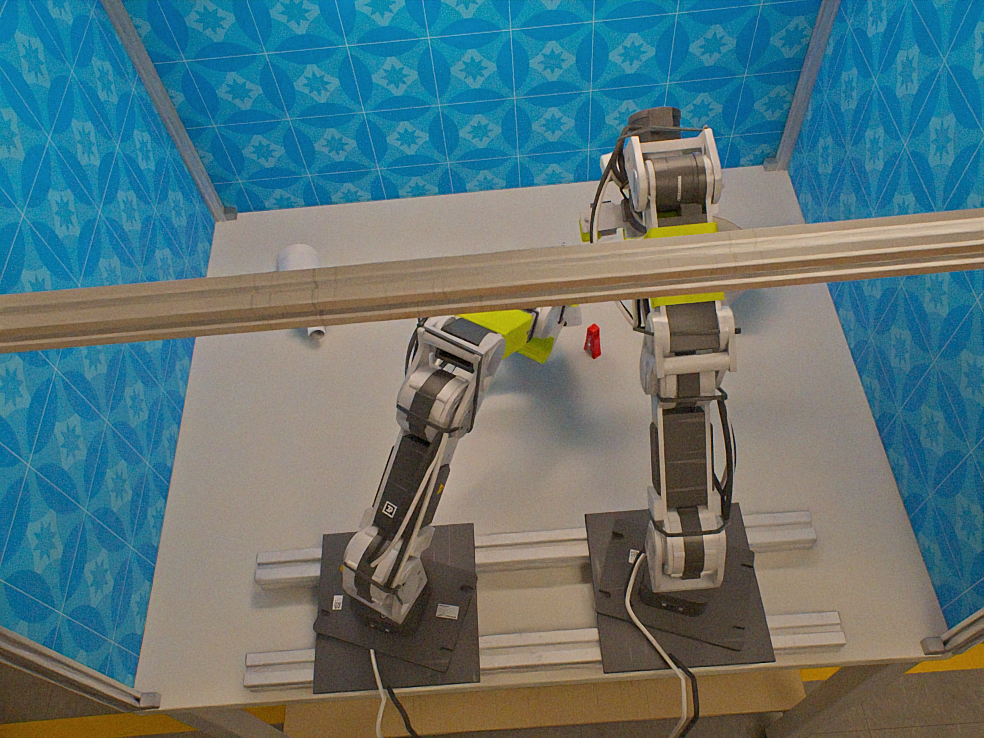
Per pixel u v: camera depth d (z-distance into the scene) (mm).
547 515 1146
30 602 862
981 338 899
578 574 1098
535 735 1788
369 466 1208
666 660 977
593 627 1059
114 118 1140
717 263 355
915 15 984
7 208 879
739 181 1457
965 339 931
